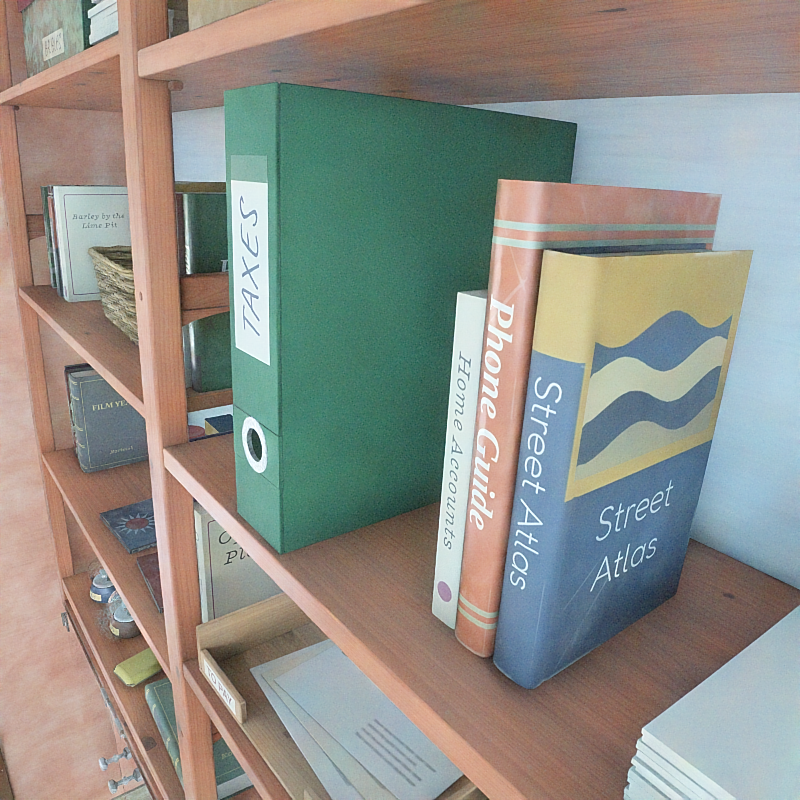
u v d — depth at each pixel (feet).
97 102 3.448
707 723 0.938
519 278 1.026
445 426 1.788
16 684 5.137
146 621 2.886
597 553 1.186
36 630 5.118
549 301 0.995
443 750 1.123
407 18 0.944
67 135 4.251
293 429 1.482
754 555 1.663
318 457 1.550
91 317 3.359
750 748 0.894
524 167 1.682
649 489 1.240
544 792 0.983
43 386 4.343
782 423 1.554
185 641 2.405
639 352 1.069
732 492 1.684
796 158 1.425
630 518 1.226
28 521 4.838
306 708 2.194
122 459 4.337
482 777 1.046
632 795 0.961
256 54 1.315
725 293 1.202
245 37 1.243
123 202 3.710
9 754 5.265
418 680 1.201
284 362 1.416
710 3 0.752
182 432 2.153
